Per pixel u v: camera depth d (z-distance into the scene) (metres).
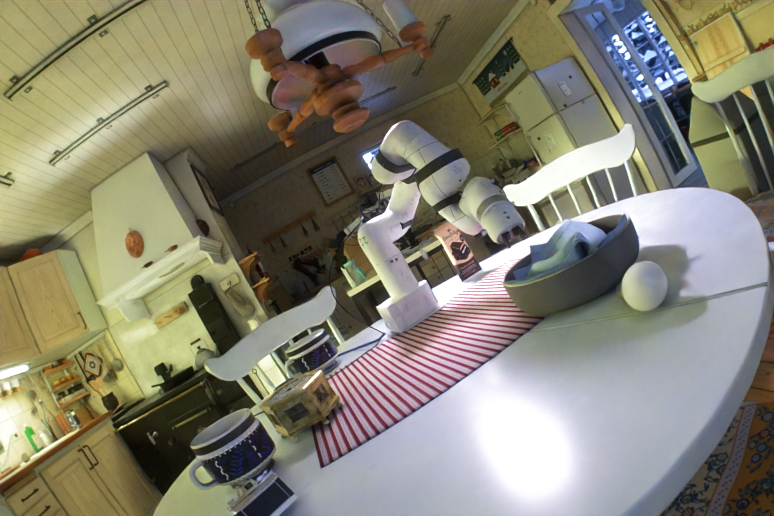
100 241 2.530
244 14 1.990
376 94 4.646
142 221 2.585
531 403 0.420
